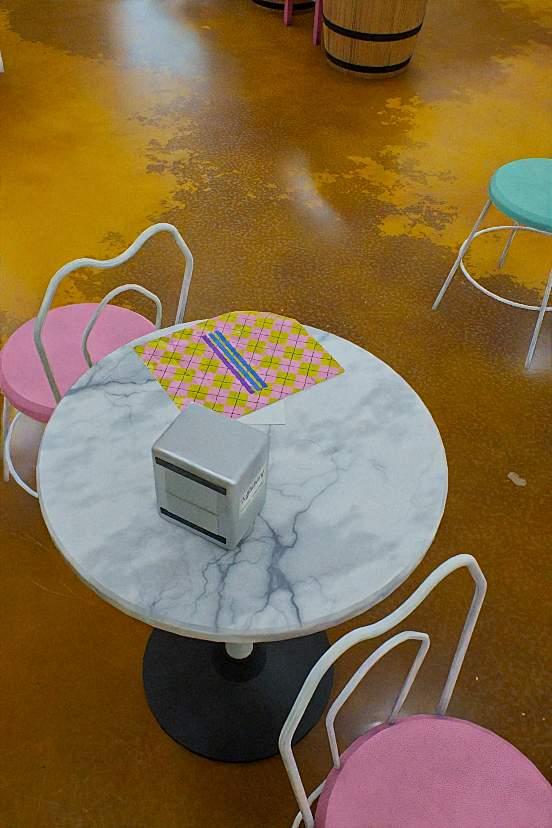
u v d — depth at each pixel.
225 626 0.985
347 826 1.077
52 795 1.530
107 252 2.756
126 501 1.111
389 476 1.163
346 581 1.037
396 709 1.157
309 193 3.079
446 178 3.203
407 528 1.100
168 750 1.598
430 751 1.152
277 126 3.446
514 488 2.106
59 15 4.194
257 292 2.637
